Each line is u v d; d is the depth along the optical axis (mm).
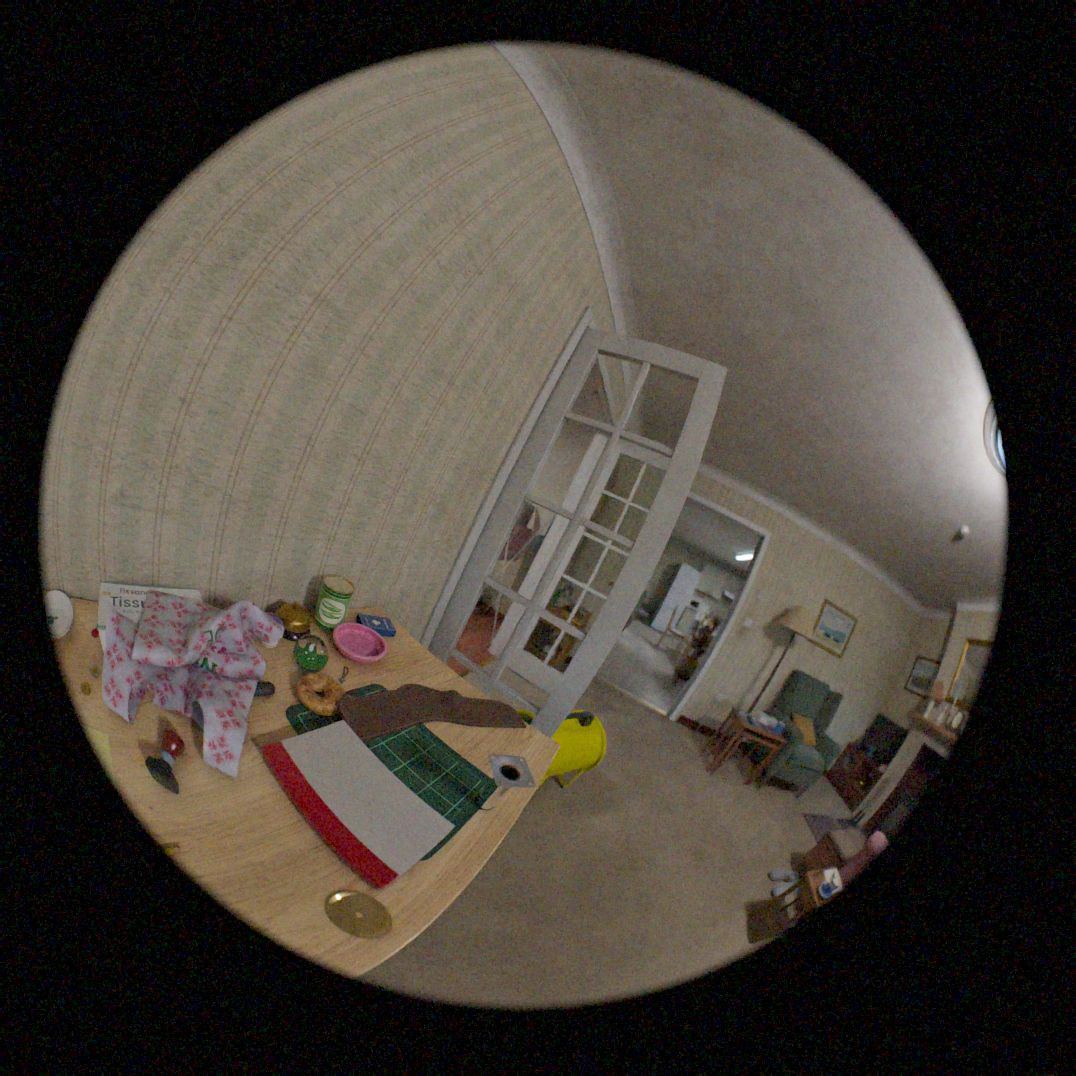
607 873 600
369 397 522
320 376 410
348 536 626
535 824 851
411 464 708
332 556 604
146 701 95
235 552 381
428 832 215
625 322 1346
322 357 394
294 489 462
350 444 535
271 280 233
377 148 164
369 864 135
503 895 442
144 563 198
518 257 619
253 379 304
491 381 812
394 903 101
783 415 1249
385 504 690
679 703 2327
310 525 524
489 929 271
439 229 405
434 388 655
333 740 283
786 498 2059
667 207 547
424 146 214
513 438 1051
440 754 390
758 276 610
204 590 329
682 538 6943
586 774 1296
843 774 988
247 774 155
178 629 198
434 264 458
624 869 622
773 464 1771
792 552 2124
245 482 364
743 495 2401
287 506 460
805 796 1010
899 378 376
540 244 644
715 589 6737
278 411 371
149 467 183
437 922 257
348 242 293
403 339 515
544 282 759
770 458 1733
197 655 192
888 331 284
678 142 233
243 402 306
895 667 1169
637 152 348
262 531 426
